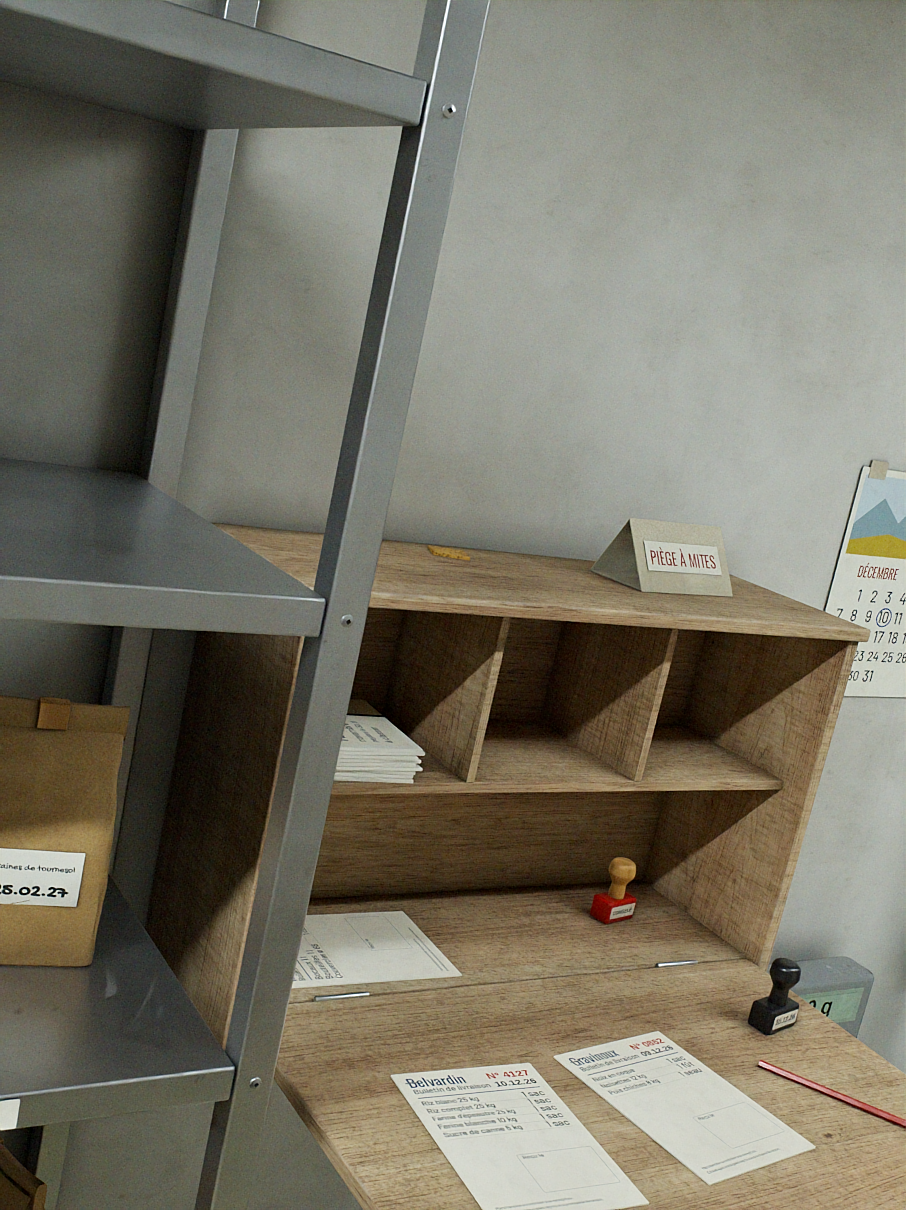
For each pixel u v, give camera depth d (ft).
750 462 5.741
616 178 5.026
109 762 3.705
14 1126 3.186
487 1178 3.746
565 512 5.343
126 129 4.132
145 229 4.244
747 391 5.622
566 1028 4.656
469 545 5.167
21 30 2.761
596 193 5.002
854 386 5.910
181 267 4.198
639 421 5.394
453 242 4.775
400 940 5.030
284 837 3.327
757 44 5.162
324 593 3.228
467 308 4.876
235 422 4.568
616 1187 3.825
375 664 5.085
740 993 5.185
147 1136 5.212
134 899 4.894
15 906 3.653
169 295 4.272
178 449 4.347
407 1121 3.942
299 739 3.288
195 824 4.602
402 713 5.033
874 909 7.023
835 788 6.603
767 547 5.928
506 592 4.462
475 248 4.823
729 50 5.108
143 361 4.358
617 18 4.840
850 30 5.357
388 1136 3.854
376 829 5.302
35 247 4.100
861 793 6.709
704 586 5.199
